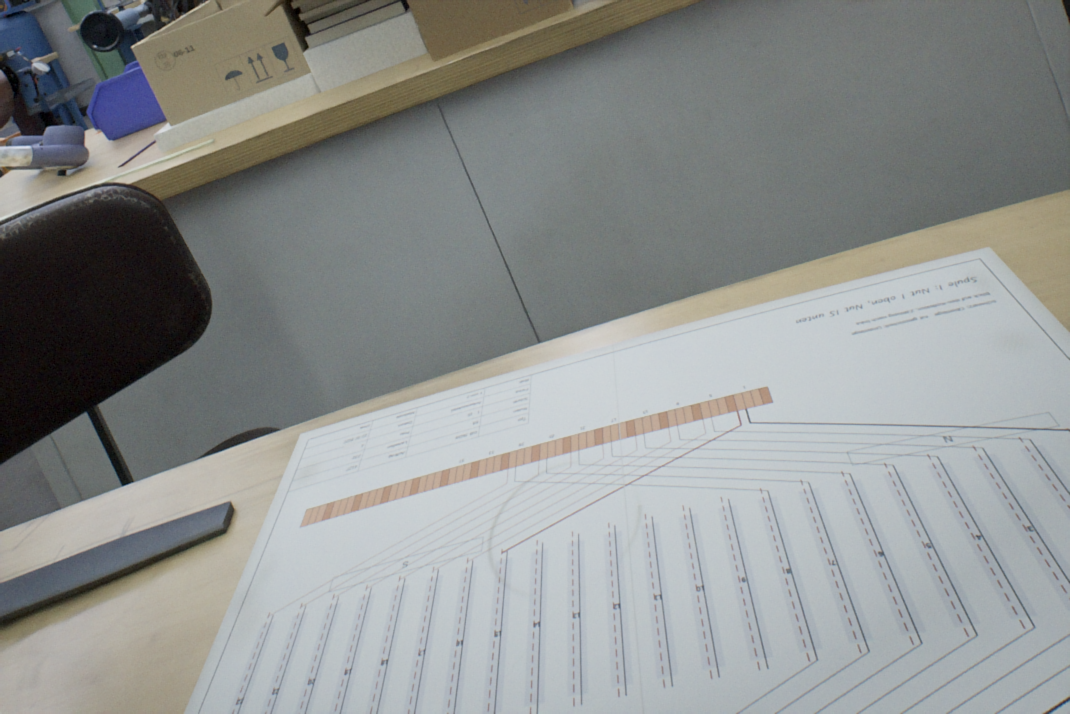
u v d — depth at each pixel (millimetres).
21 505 2472
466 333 1562
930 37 1395
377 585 454
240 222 1555
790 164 1453
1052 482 373
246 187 1541
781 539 390
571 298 1533
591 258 1515
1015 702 309
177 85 1624
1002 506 370
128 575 543
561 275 1526
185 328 1368
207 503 574
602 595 398
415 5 1451
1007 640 326
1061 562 344
